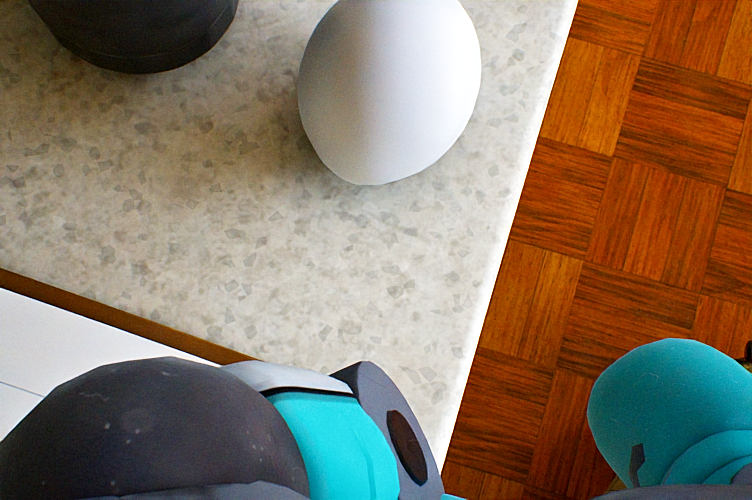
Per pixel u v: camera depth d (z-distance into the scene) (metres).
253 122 0.388
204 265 0.375
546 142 1.349
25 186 0.377
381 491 0.100
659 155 1.354
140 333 0.365
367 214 0.382
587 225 1.327
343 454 0.092
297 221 0.380
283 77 0.392
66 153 0.381
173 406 0.075
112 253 0.373
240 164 0.384
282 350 0.369
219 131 0.386
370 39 0.331
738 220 1.341
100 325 0.362
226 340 0.369
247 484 0.071
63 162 0.380
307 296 0.374
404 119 0.332
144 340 0.362
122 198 0.378
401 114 0.331
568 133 1.353
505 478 1.251
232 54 0.393
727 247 1.332
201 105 0.388
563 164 1.344
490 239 0.383
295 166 0.385
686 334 1.303
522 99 0.396
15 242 0.372
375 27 0.332
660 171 1.349
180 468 0.072
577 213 1.330
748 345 1.176
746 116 1.373
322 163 0.386
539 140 1.349
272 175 0.384
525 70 0.399
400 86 0.329
